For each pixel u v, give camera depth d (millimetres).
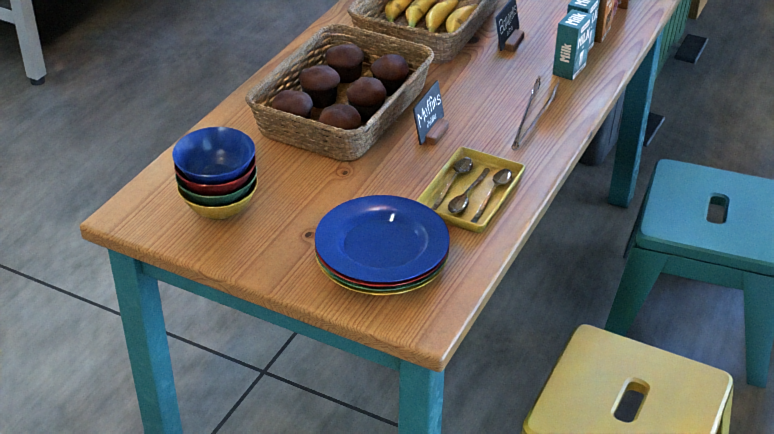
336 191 1712
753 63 3090
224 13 3294
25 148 2746
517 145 1793
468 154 1773
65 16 3277
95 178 2651
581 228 2514
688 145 2774
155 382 1845
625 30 2114
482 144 1814
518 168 1742
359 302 1518
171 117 2858
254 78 1969
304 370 2166
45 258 2421
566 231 2506
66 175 2659
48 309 2295
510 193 1711
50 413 2074
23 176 2655
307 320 1516
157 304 1776
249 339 2232
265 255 1593
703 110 2900
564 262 2422
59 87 2969
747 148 2766
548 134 1838
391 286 1503
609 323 2178
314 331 1588
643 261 2082
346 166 1764
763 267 2005
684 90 2976
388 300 1521
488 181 1728
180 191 1634
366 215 1607
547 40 2081
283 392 2121
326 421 2065
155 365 1827
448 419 2071
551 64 2013
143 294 1729
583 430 1691
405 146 1808
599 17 2044
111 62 3071
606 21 2062
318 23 2127
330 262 1517
